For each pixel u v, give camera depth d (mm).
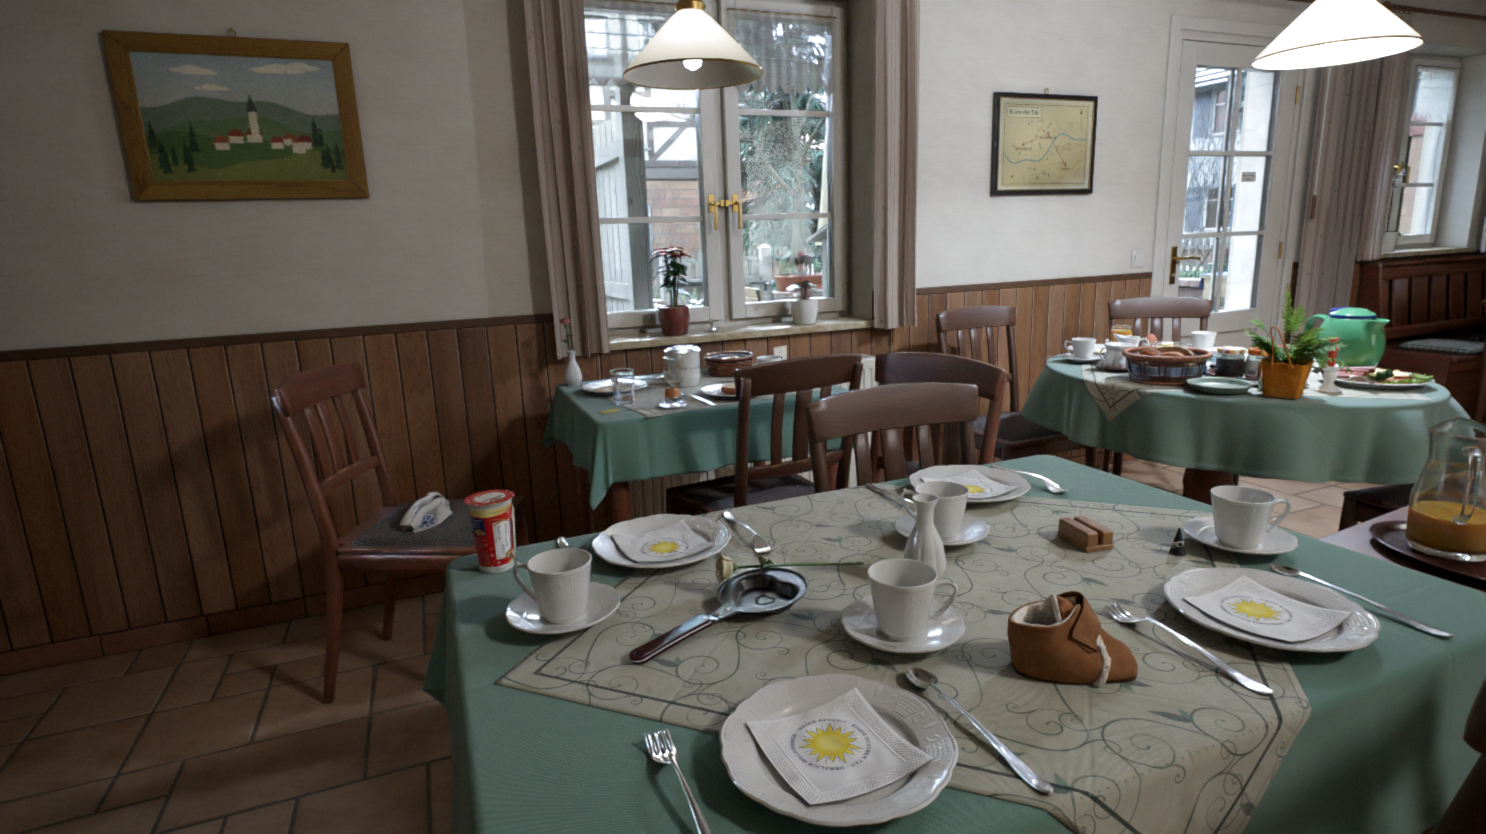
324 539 2029
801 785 655
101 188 2228
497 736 755
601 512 2989
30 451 2272
